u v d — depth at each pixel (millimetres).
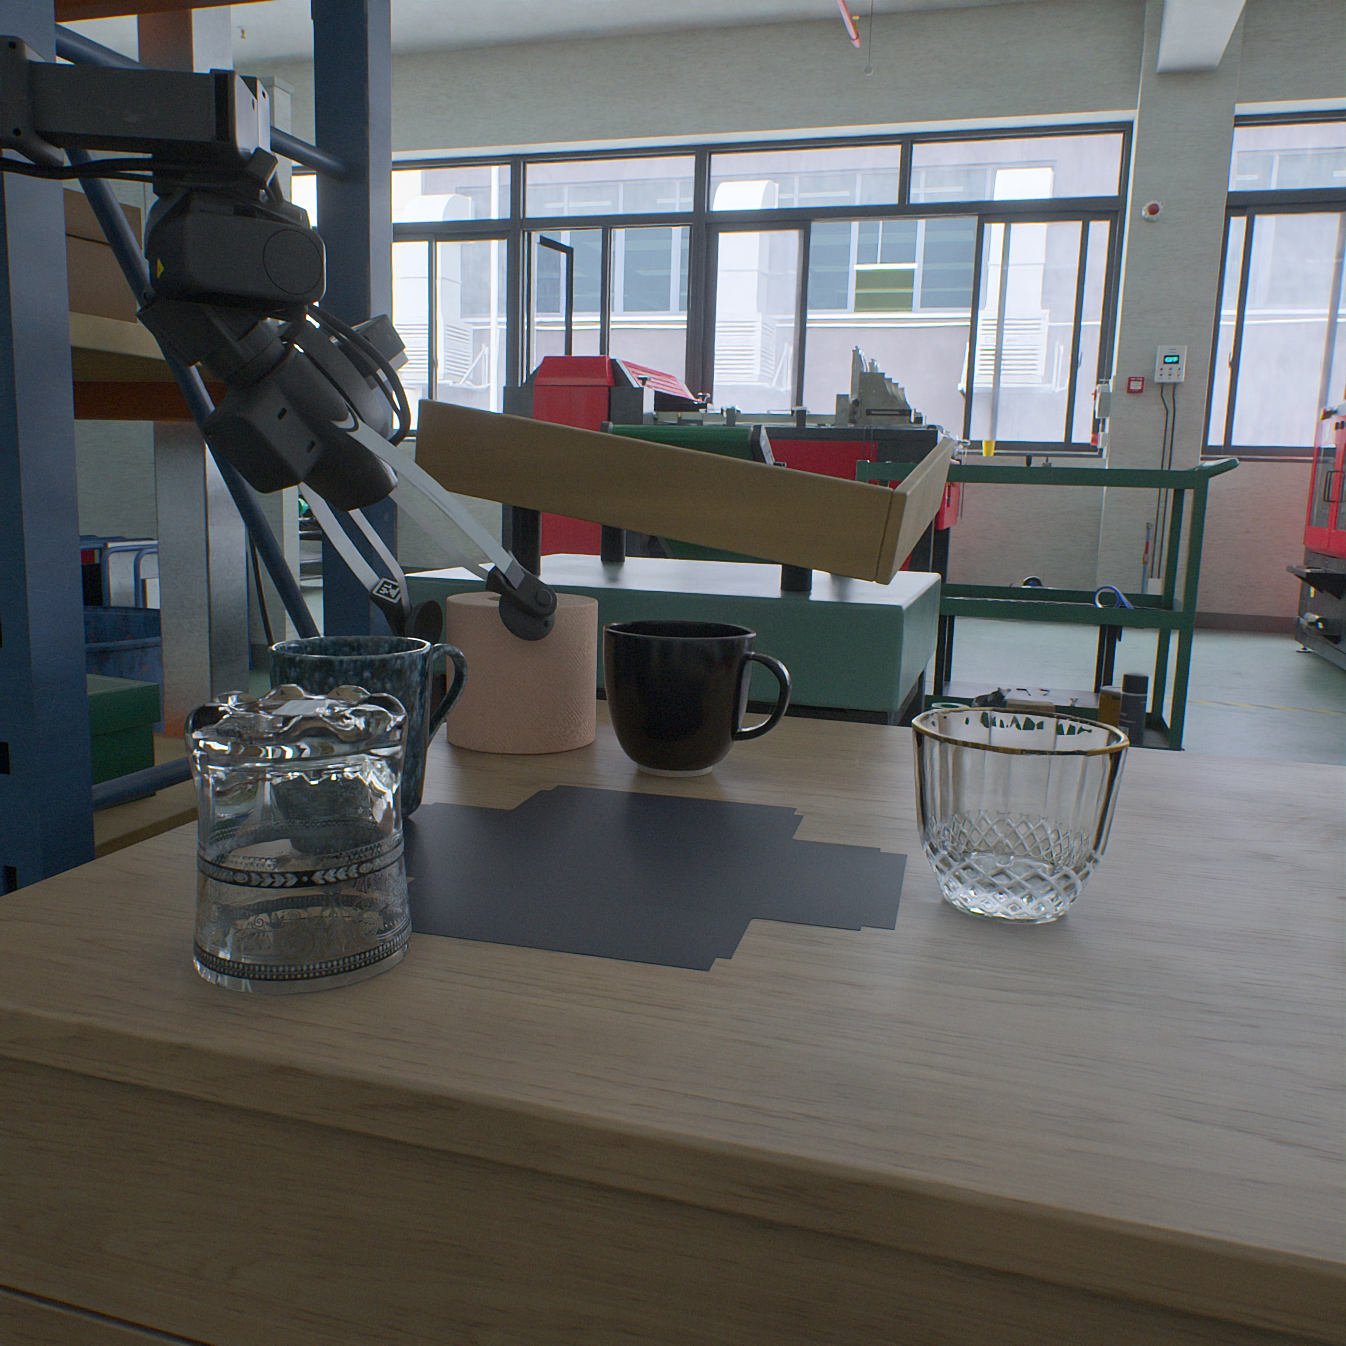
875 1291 339
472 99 8074
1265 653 6117
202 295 590
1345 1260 292
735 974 450
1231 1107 363
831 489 1061
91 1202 425
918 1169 325
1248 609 7090
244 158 567
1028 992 442
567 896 526
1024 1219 310
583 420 6149
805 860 587
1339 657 5375
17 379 640
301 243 600
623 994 429
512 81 7972
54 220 655
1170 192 6749
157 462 1143
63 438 673
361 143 946
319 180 962
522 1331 378
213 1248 411
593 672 822
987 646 6056
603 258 8191
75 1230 430
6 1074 429
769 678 1105
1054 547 7368
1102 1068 385
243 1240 407
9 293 632
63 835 695
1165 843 635
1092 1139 343
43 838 681
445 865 563
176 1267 418
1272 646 6413
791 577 1166
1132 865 596
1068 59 6954
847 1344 344
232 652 1188
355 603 1008
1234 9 5767
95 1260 429
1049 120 7138
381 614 1019
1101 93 6928
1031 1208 310
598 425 6129
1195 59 6445
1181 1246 299
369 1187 387
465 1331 384
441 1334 387
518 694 783
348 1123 371
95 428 4803
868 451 5767
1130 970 465
